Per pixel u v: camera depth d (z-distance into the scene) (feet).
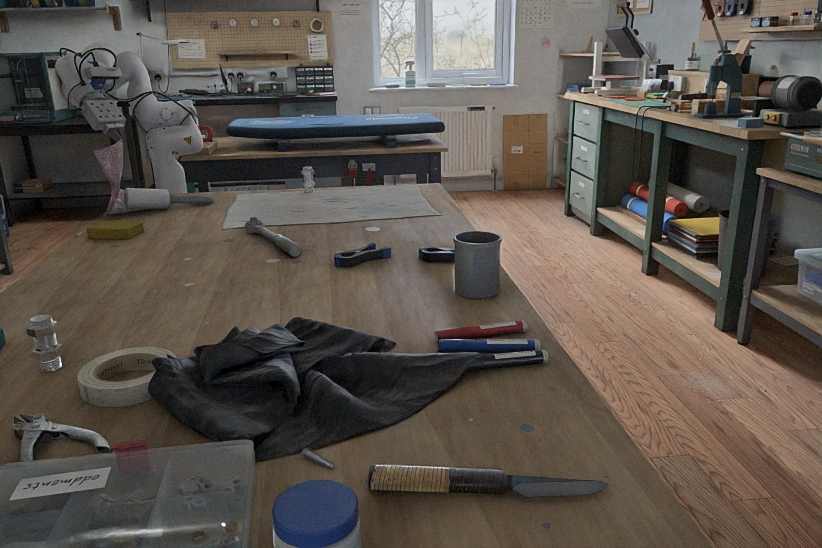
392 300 3.605
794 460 6.865
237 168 10.038
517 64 18.645
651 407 7.905
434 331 3.207
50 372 2.877
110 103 5.858
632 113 12.622
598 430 2.367
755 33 11.878
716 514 6.111
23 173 17.971
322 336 3.082
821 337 7.836
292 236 4.854
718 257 10.519
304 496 1.739
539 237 14.831
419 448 2.283
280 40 17.720
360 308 3.505
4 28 16.960
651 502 1.994
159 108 7.055
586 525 1.905
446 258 4.201
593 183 14.645
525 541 1.849
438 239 4.706
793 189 8.190
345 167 10.200
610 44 18.418
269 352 2.839
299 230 5.008
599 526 1.900
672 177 14.573
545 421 2.430
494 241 3.531
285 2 17.526
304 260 4.306
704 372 8.705
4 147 17.031
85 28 17.238
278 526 1.641
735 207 9.364
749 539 5.799
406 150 10.081
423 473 2.066
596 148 14.368
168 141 6.893
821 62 10.422
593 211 14.731
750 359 9.030
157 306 3.589
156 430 2.423
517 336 3.134
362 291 3.745
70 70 5.736
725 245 9.661
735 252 9.484
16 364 2.957
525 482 2.046
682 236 11.485
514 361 2.815
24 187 16.974
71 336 3.234
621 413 7.792
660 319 10.374
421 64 18.854
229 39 17.584
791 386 8.314
